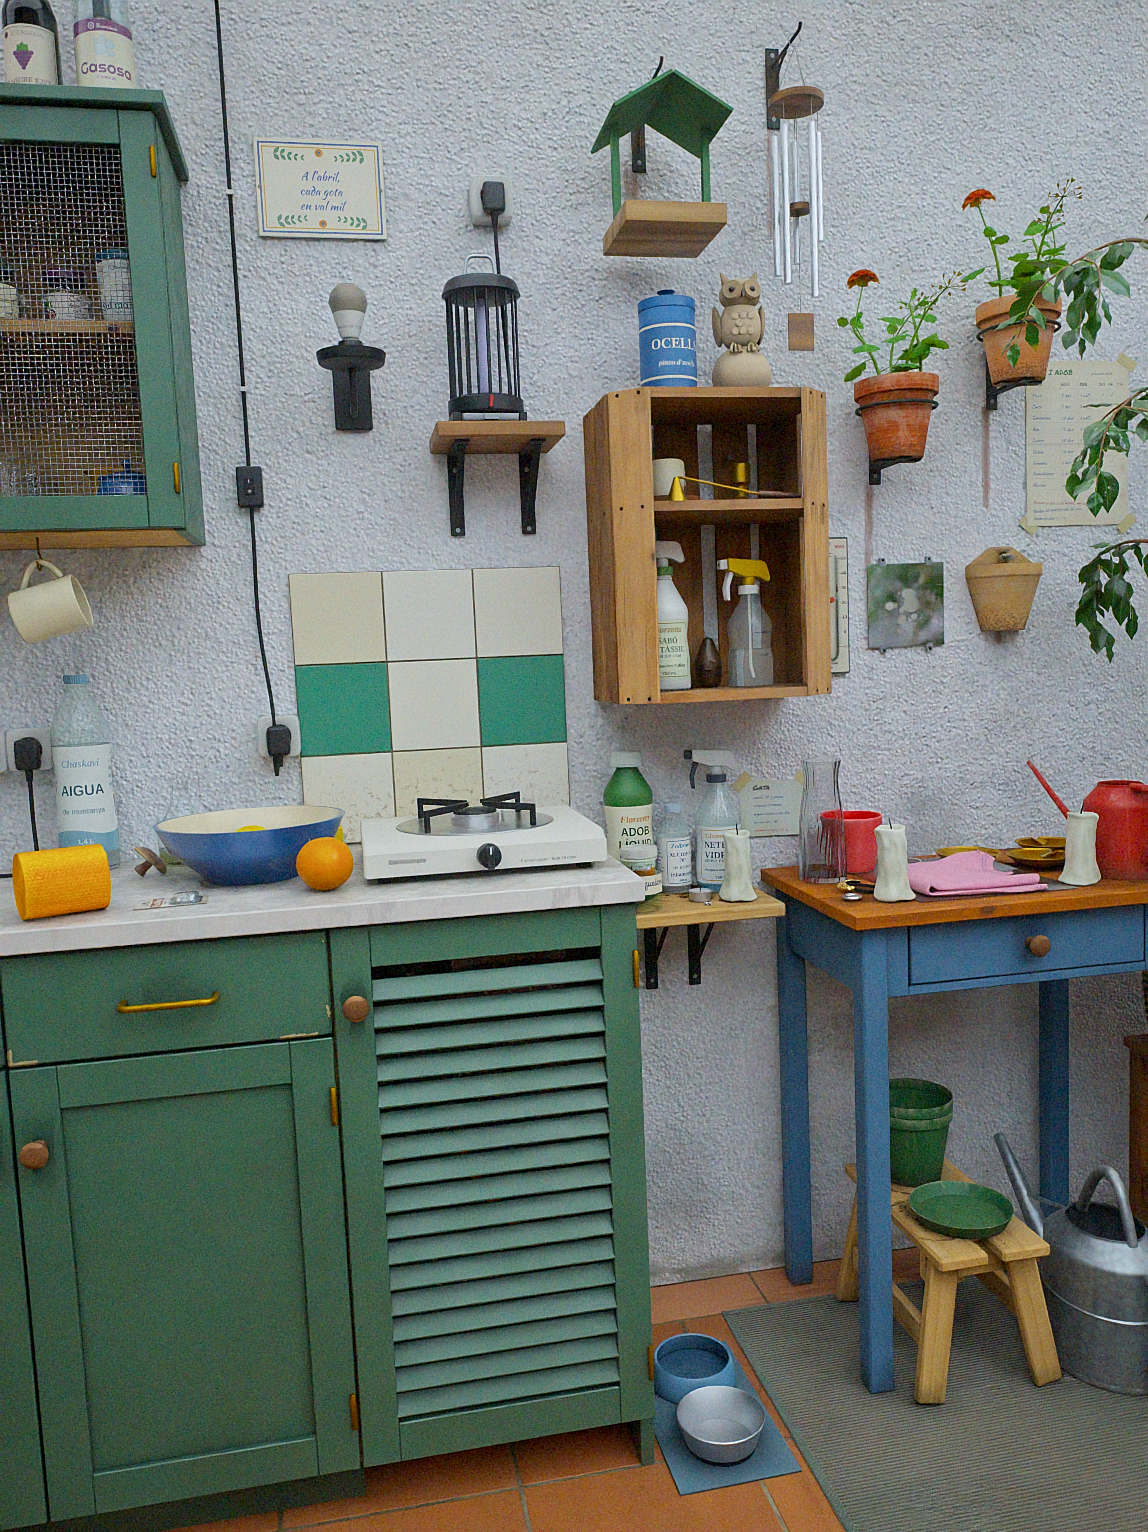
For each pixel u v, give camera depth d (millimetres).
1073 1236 1819
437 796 1954
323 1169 1506
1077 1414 1721
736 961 2098
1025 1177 2255
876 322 2043
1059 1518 1521
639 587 1779
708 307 1982
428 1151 1533
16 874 1457
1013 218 2075
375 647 1912
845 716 2098
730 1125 2124
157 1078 1454
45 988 1419
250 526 1867
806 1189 2084
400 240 1874
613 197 1799
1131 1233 1772
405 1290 1560
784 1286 2102
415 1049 1516
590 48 1905
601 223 1934
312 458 1877
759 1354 1898
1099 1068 2266
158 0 1773
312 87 1827
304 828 1590
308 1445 1535
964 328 2076
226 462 1852
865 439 2059
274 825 1795
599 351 1953
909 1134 1920
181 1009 1453
